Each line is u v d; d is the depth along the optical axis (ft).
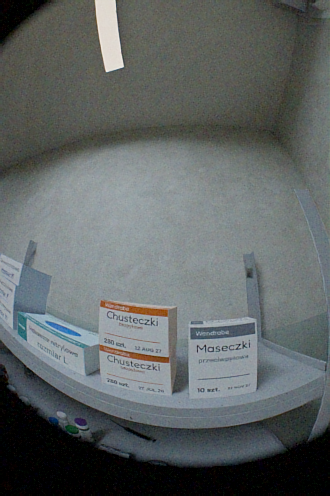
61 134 3.481
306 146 2.534
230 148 3.238
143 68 2.426
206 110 3.506
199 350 0.546
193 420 0.214
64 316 1.358
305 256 1.909
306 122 2.354
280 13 0.991
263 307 1.578
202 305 1.627
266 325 1.444
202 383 0.436
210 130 3.685
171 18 1.407
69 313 1.402
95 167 2.975
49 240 1.993
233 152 3.156
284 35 1.496
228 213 2.321
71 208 2.372
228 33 1.735
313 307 1.485
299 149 2.794
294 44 1.624
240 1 0.943
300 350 1.169
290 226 2.189
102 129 3.702
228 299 1.661
